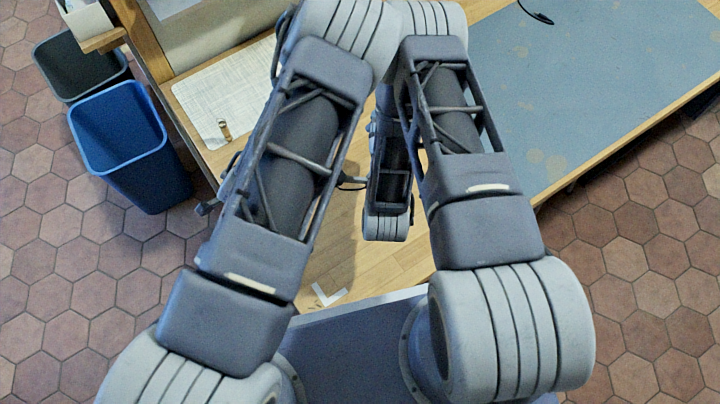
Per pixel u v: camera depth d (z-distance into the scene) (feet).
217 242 1.312
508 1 4.196
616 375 5.569
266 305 1.280
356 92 1.503
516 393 1.345
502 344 1.278
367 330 1.954
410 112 2.266
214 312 1.275
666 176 6.516
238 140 3.680
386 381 1.882
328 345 1.932
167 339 1.288
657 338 5.723
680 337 5.726
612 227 6.244
